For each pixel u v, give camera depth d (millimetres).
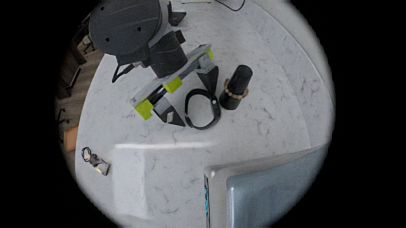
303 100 231
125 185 168
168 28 128
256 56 318
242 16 461
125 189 165
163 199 163
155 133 215
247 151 202
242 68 165
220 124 225
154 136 213
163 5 88
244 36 367
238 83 173
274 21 276
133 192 164
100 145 197
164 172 185
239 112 237
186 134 216
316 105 186
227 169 101
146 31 66
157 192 168
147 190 168
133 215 142
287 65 276
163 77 154
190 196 167
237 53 319
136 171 182
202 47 189
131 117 228
